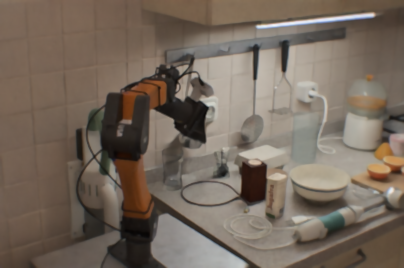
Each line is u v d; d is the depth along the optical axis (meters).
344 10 1.800
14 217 1.718
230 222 1.721
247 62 2.076
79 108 1.741
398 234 1.884
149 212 1.442
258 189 1.836
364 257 1.731
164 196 1.867
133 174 1.348
